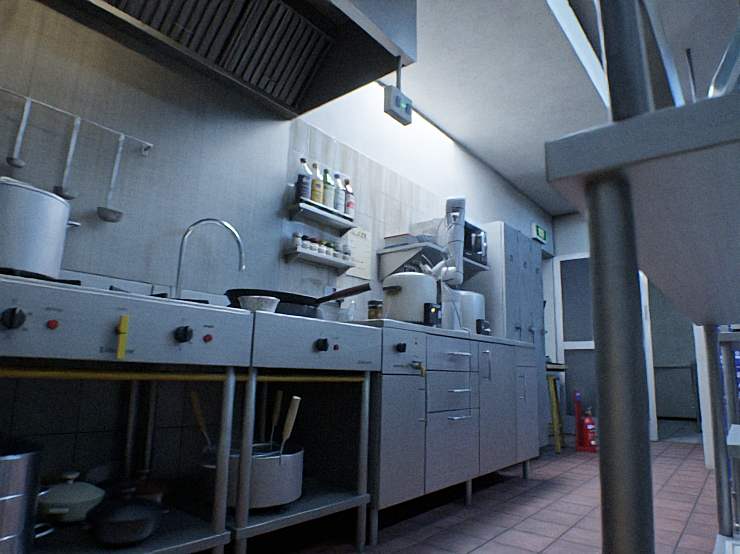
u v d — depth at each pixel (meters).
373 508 1.716
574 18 2.483
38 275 1.132
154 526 1.147
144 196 1.850
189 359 1.192
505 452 2.560
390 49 1.917
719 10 2.410
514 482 2.813
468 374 2.319
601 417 0.363
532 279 3.786
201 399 1.956
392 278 2.214
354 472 1.799
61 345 0.968
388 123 3.235
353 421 1.845
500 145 4.059
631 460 0.341
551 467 3.288
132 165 1.823
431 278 2.226
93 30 1.744
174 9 1.866
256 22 2.082
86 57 1.717
